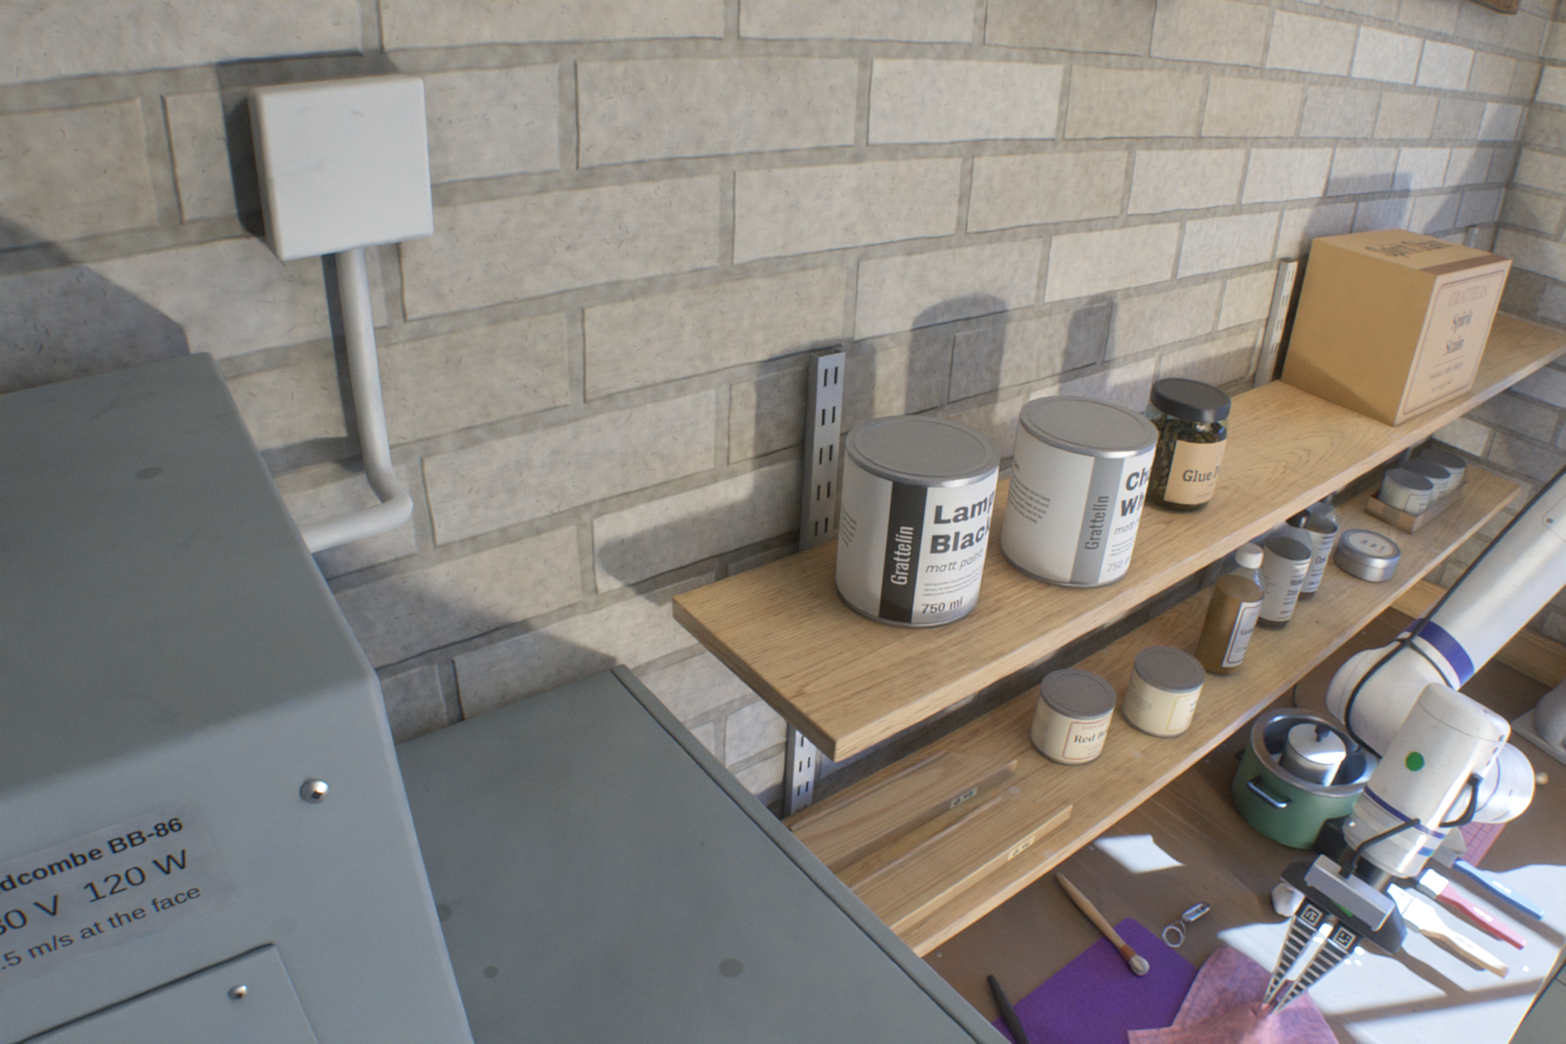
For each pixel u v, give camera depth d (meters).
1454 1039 1.075
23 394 0.410
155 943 0.238
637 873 0.567
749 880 0.566
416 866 0.283
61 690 0.234
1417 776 0.919
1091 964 1.200
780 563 0.786
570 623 0.711
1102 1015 1.130
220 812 0.236
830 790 0.997
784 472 0.778
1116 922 1.265
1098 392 0.999
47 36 0.384
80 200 0.420
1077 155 0.836
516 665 0.696
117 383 0.423
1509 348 1.446
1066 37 0.770
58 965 0.221
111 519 0.313
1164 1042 1.086
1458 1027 1.089
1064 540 0.750
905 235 0.753
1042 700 1.019
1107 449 0.715
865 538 0.698
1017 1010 1.140
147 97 0.420
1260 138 1.008
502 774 0.633
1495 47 1.337
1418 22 1.144
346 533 0.505
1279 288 1.148
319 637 0.263
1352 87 1.095
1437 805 0.907
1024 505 0.766
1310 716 1.459
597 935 0.524
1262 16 0.924
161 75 0.420
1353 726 1.124
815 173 0.679
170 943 0.240
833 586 0.760
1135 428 0.753
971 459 0.690
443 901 0.537
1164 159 0.915
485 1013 0.474
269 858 0.250
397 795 0.269
